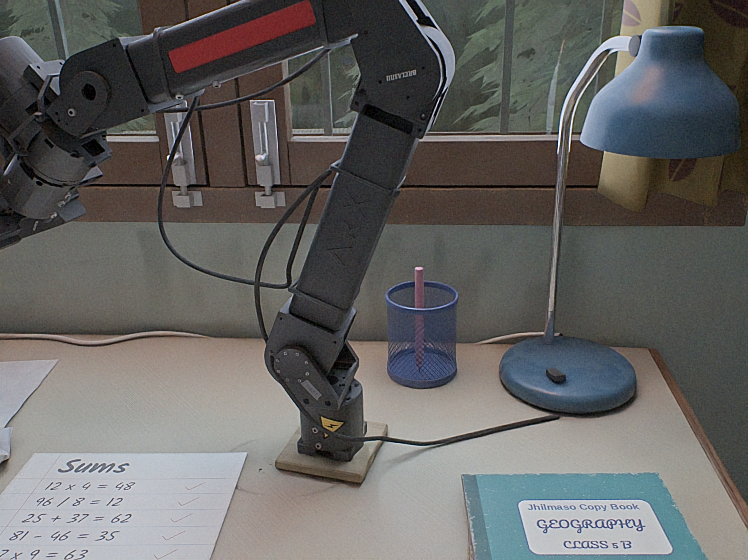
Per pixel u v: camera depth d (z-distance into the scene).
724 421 0.914
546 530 0.560
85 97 0.569
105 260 0.912
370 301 0.898
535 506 0.585
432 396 0.780
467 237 0.853
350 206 0.564
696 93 0.538
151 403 0.782
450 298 0.819
